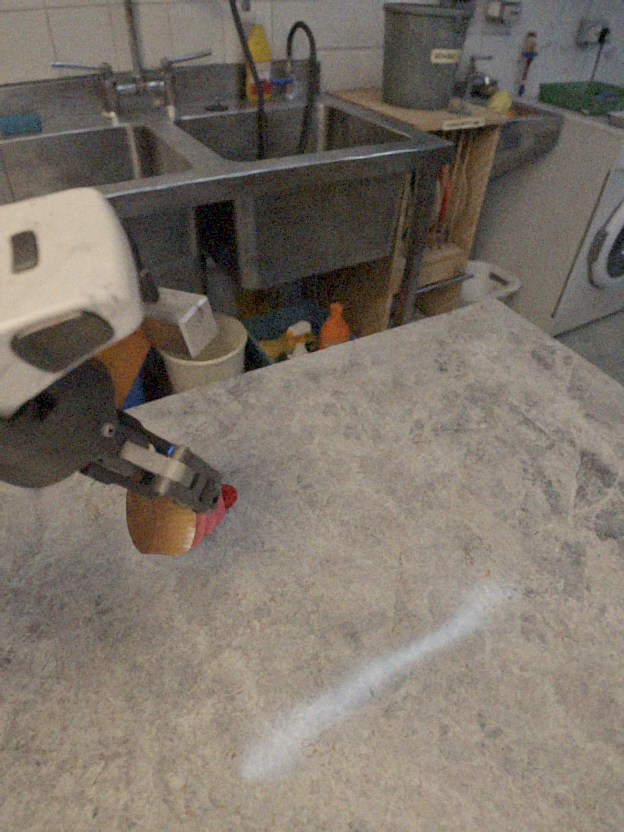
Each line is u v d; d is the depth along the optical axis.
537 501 0.513
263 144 1.412
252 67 1.313
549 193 1.890
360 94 1.561
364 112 1.375
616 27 2.005
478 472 0.541
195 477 0.263
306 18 1.418
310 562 0.458
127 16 1.164
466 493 0.519
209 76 1.386
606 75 2.152
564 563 0.460
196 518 0.332
